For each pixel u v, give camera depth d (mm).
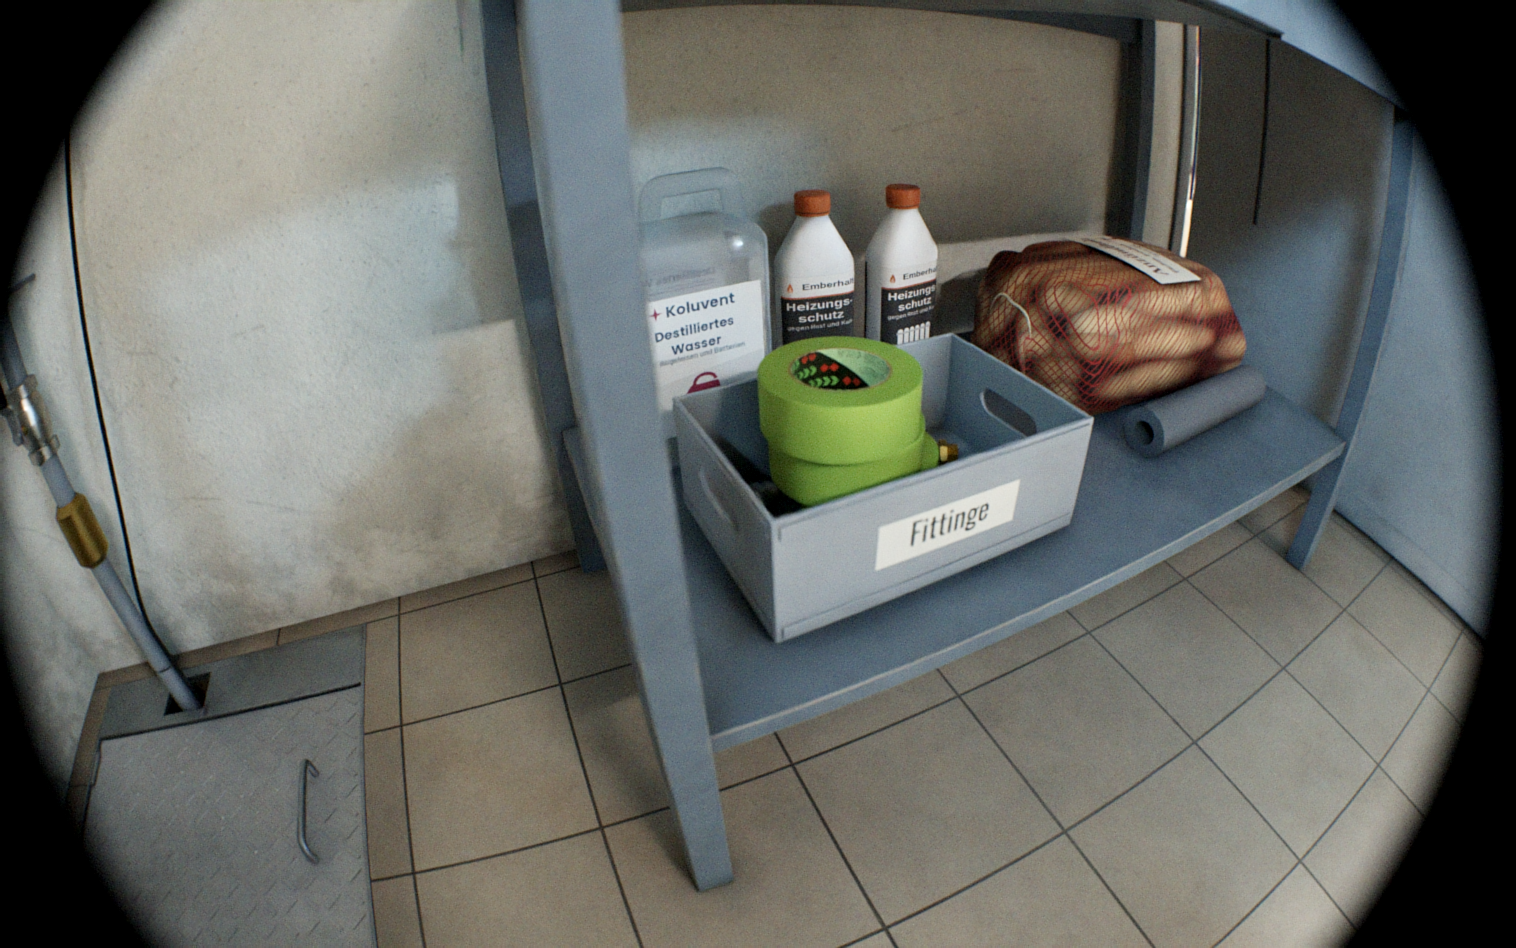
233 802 615
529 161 652
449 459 847
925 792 636
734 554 556
